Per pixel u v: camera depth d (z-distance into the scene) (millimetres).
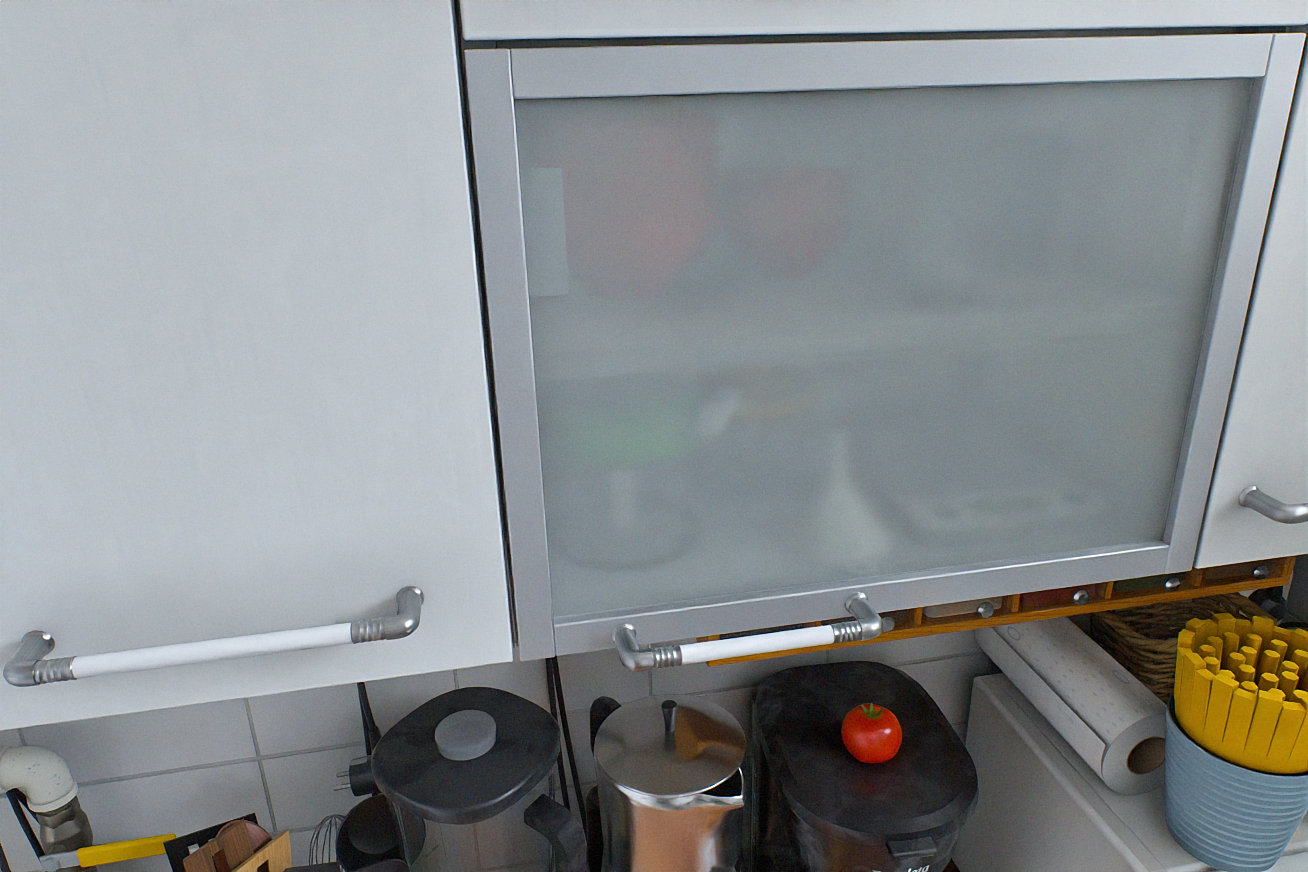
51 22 419
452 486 537
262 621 543
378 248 482
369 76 452
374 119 460
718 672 998
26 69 423
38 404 476
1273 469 655
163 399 488
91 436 487
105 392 481
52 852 831
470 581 561
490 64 461
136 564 516
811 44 489
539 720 832
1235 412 631
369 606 554
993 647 1001
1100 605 898
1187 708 752
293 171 461
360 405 510
